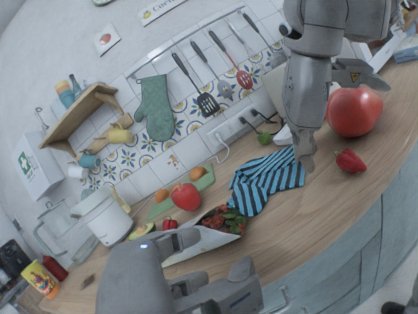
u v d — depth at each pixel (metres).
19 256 0.564
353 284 0.190
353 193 0.144
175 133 0.723
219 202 0.342
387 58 0.295
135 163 0.733
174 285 0.114
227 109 0.718
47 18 0.627
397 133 0.145
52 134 0.545
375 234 0.164
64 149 0.659
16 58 0.642
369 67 0.101
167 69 0.692
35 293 0.406
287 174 0.272
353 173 0.168
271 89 0.499
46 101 0.692
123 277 0.051
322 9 0.079
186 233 0.150
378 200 0.152
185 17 0.673
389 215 0.159
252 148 0.518
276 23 0.676
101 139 0.701
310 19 0.089
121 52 0.683
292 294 0.167
